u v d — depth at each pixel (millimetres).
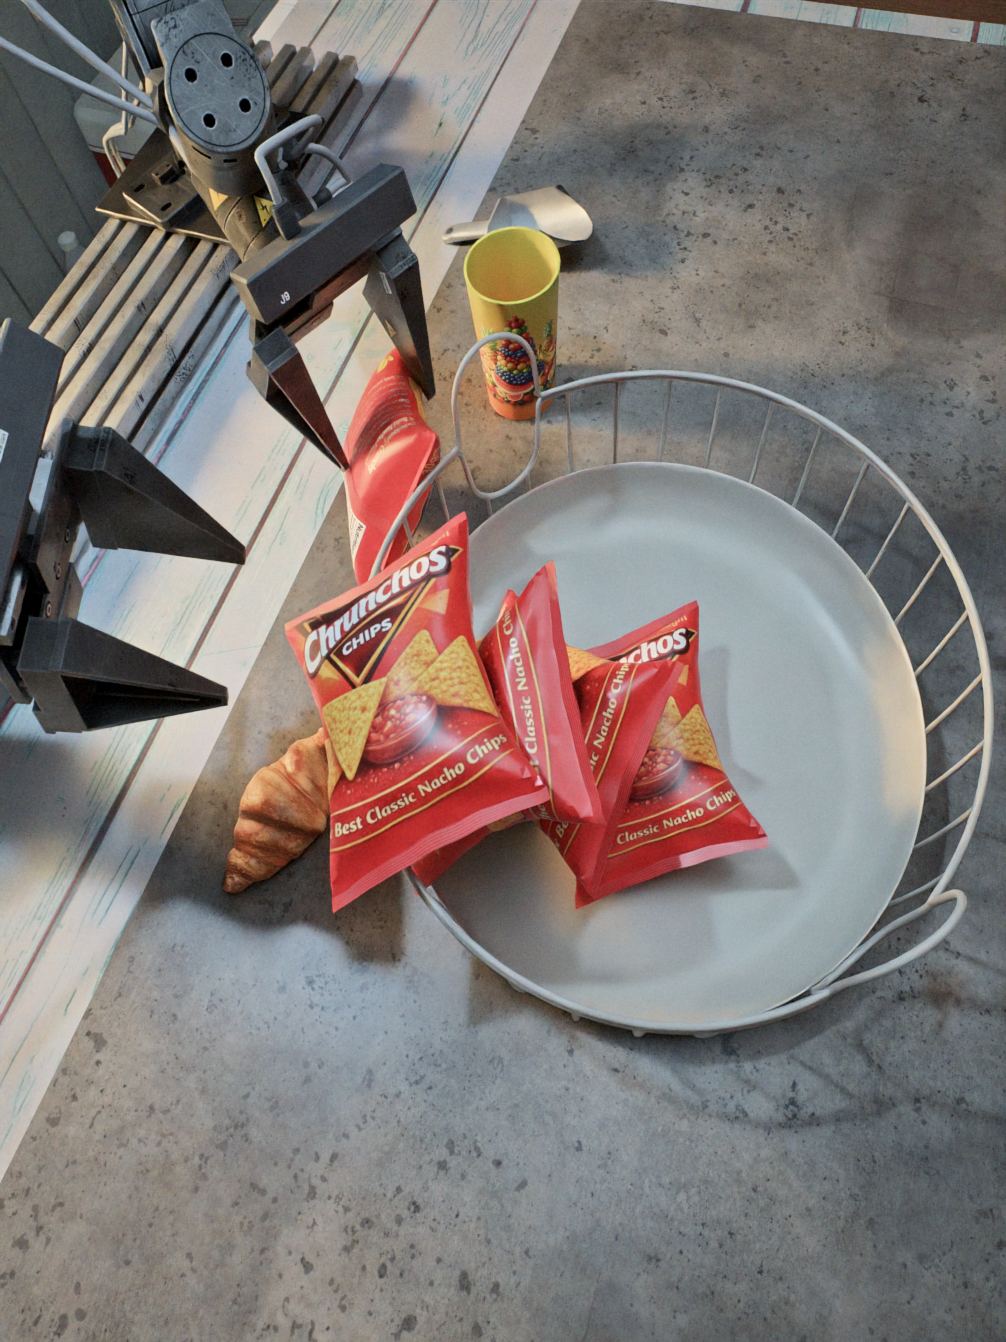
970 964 534
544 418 750
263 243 547
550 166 896
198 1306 490
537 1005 545
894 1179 489
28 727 664
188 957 576
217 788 627
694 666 568
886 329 762
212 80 465
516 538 675
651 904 562
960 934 542
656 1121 512
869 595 601
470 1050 537
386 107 967
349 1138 521
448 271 840
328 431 588
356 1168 514
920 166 849
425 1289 485
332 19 1053
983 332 751
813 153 871
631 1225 490
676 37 974
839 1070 515
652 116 917
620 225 848
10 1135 540
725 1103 513
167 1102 538
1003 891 551
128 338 799
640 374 589
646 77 947
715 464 714
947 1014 523
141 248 835
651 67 954
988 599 641
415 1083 531
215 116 468
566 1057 531
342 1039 546
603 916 561
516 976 427
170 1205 513
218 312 828
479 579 666
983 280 777
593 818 433
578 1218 494
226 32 465
